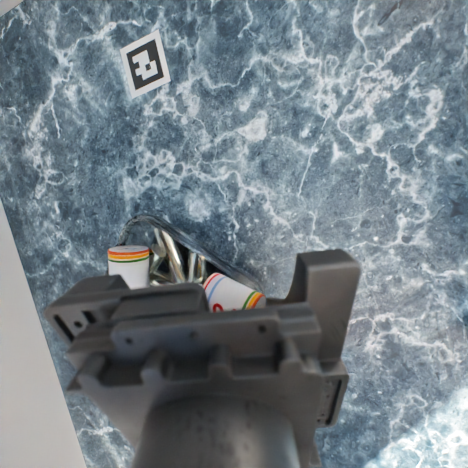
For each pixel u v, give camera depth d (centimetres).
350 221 22.7
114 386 5.3
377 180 21.9
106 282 7.2
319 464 8.0
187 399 5.4
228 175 24.5
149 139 25.7
